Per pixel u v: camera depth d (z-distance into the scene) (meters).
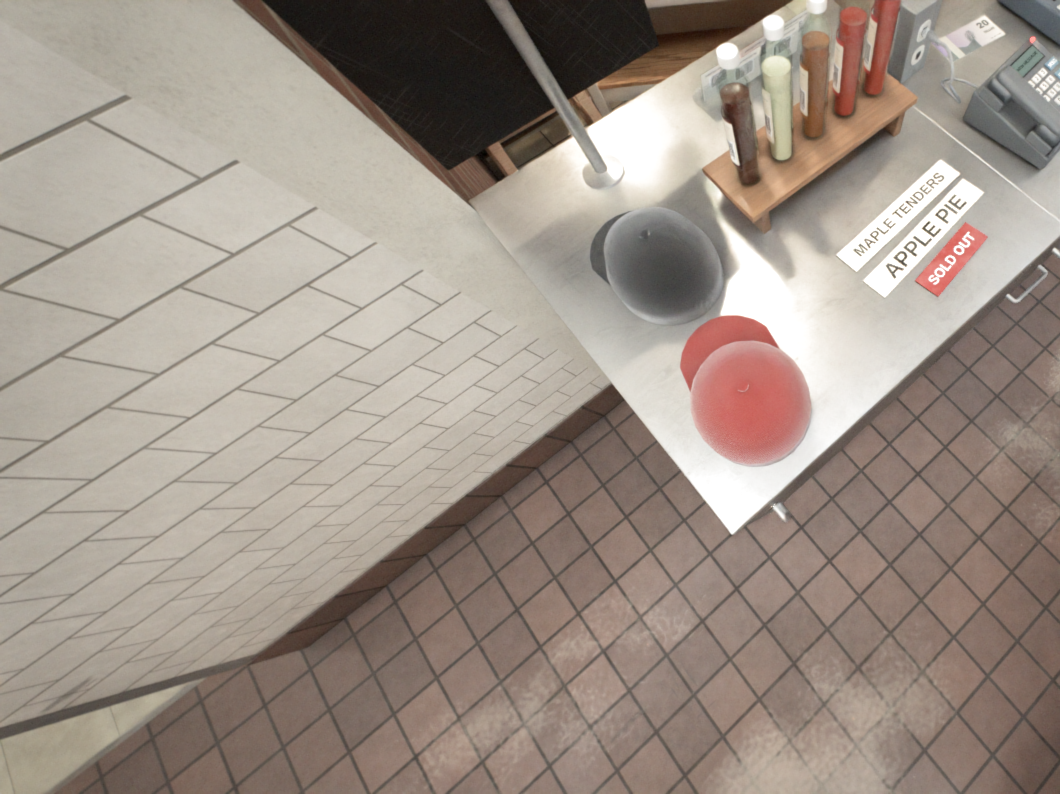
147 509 0.682
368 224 0.601
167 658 0.948
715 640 1.306
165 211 0.463
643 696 1.262
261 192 0.503
